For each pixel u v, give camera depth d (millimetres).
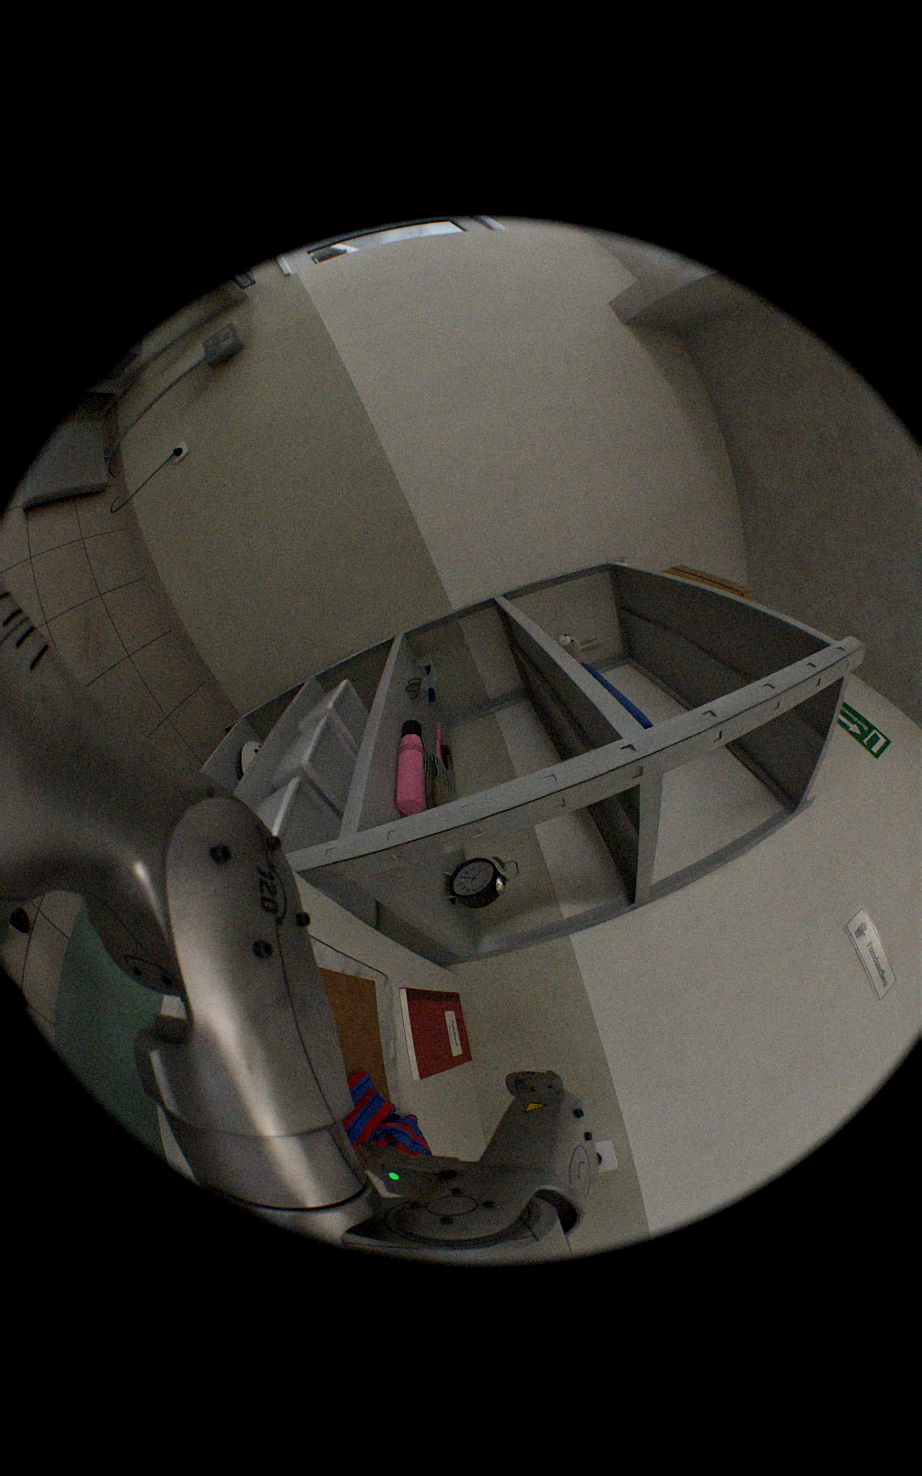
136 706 731
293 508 840
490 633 1239
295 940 74
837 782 529
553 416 757
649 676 1181
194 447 538
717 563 1128
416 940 698
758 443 590
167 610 896
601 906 620
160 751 62
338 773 852
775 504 738
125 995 109
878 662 557
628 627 1228
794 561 816
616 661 1342
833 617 732
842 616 679
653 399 676
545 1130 65
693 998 391
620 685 1218
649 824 410
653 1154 151
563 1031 439
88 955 152
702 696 890
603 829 765
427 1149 175
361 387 605
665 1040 350
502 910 700
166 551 759
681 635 879
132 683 720
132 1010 96
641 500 966
